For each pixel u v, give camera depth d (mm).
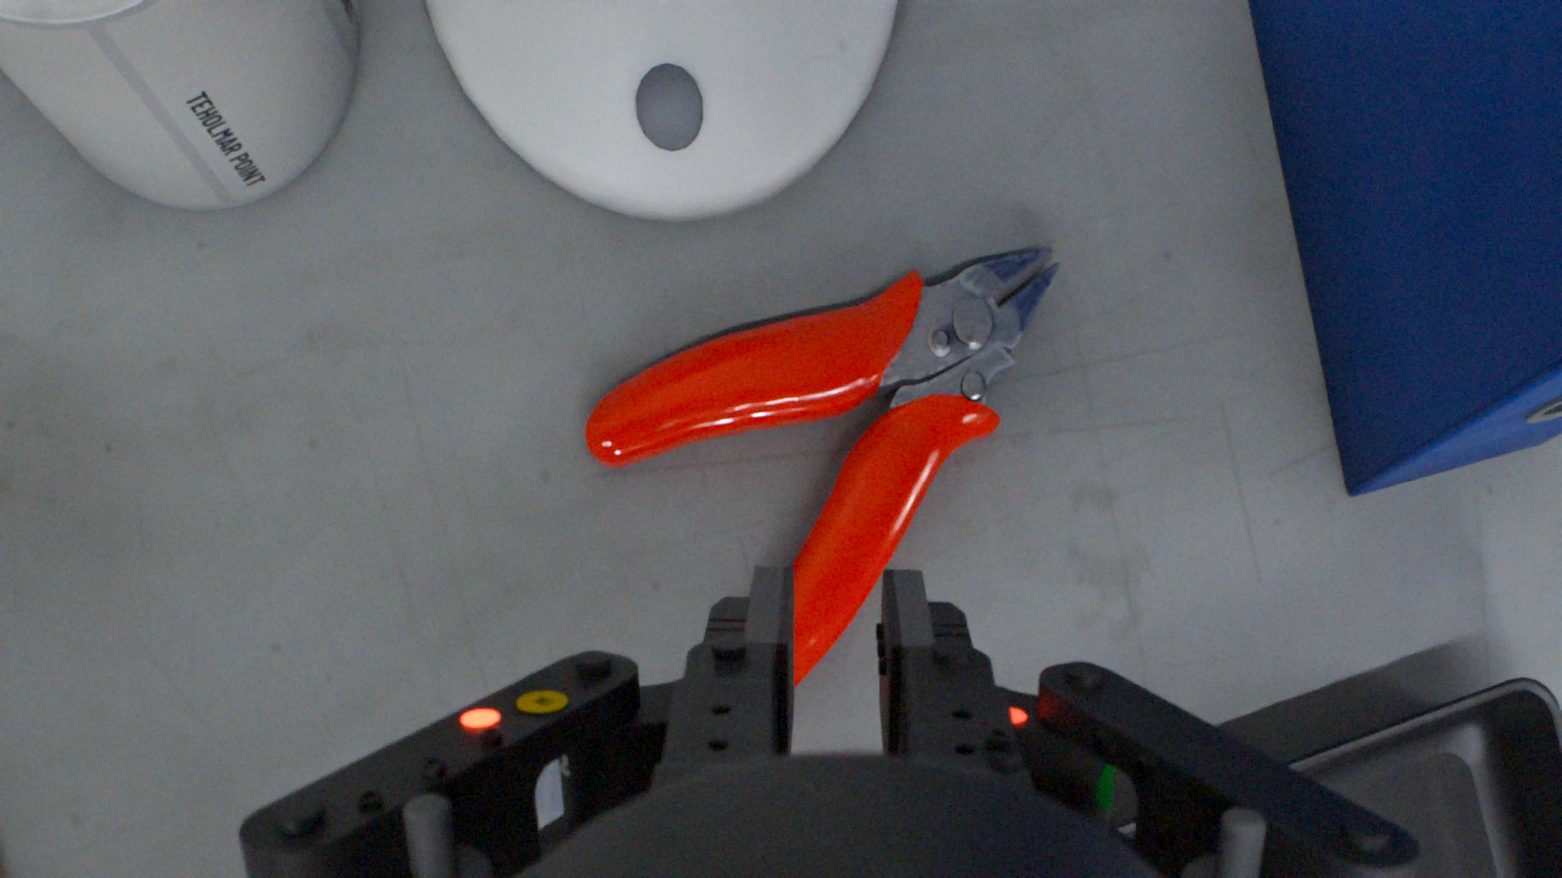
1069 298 353
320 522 330
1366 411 344
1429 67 289
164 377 325
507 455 335
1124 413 355
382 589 332
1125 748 160
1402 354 322
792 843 79
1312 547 362
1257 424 360
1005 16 350
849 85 331
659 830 84
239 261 327
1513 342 281
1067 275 353
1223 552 359
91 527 324
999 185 350
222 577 327
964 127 349
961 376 338
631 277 339
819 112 329
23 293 321
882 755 90
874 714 348
